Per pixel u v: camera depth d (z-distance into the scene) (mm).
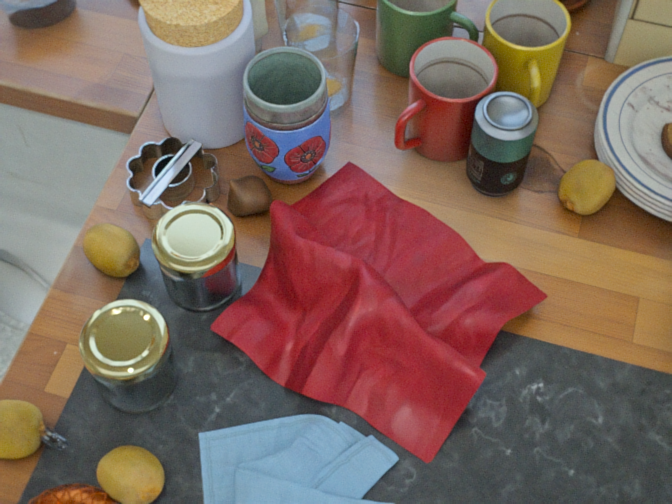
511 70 999
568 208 967
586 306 926
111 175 1007
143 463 794
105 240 908
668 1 1003
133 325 818
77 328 913
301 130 913
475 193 995
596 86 1072
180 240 863
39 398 875
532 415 864
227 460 841
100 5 1136
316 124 920
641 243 964
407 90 1068
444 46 985
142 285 934
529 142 923
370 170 1011
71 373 888
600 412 866
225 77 941
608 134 988
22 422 821
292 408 867
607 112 1002
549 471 837
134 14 1129
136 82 1074
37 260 1263
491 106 926
